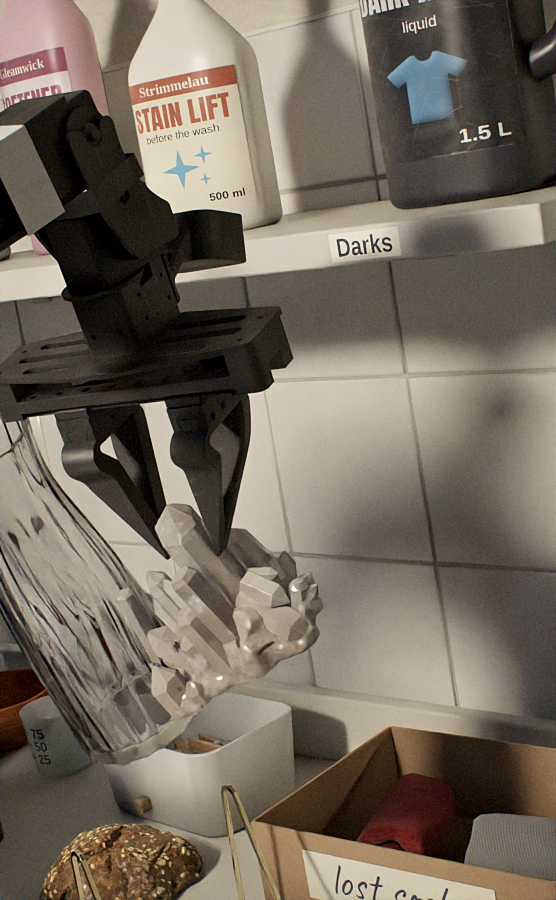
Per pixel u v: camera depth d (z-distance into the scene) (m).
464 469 1.152
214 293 1.277
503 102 0.868
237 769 1.166
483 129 0.874
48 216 0.644
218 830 1.165
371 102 1.119
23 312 1.451
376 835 1.014
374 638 1.260
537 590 1.137
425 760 1.135
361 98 1.126
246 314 0.704
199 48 1.008
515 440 1.114
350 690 1.294
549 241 0.774
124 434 0.760
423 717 1.197
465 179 0.887
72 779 1.340
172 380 0.697
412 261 1.133
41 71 1.146
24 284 1.052
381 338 1.171
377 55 0.903
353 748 1.258
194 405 0.694
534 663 1.156
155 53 1.026
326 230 0.863
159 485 0.764
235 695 1.263
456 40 0.867
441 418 1.153
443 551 1.186
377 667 1.266
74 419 0.725
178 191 1.041
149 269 0.714
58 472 1.480
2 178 0.626
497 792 1.099
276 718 1.193
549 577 1.126
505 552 1.147
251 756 1.175
